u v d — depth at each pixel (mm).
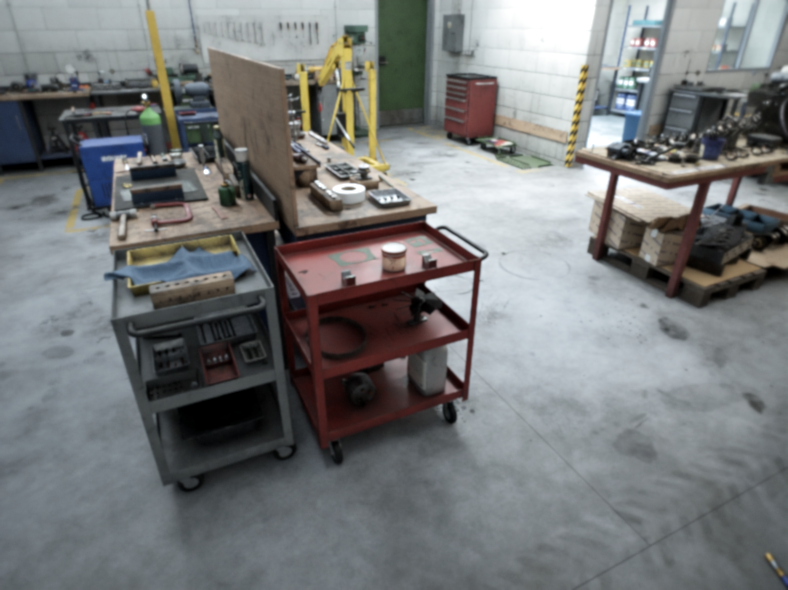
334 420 2116
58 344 2877
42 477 2035
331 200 2258
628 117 6951
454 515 1885
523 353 2808
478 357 2774
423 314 2267
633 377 2619
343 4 7510
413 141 7771
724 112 6416
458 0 7585
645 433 2261
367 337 2101
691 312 3207
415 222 2276
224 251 2038
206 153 3297
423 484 2011
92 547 1764
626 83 9597
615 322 3099
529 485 2007
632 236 3698
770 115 3459
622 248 3731
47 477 2035
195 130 6732
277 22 7216
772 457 2134
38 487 1991
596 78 5934
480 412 2383
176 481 1863
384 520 1865
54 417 2345
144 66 6771
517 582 1658
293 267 1964
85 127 6783
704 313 3196
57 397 2470
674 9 5986
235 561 1721
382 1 7883
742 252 3573
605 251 3913
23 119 5890
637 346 2869
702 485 2006
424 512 1896
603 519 1869
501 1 6824
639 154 3232
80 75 6509
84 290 3456
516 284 3545
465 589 1637
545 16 6168
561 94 6197
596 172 6194
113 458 2126
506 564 1713
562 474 2056
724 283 3253
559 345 2878
